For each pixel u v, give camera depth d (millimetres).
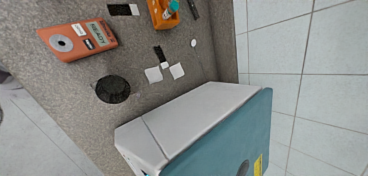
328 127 315
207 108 293
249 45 391
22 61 219
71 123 278
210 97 349
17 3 204
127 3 293
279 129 432
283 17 295
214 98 335
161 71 382
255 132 294
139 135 262
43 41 229
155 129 268
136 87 347
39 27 222
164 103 413
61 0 231
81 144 298
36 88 236
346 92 264
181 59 416
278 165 507
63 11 236
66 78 258
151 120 314
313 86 305
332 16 236
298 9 269
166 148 203
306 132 364
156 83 380
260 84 418
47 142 890
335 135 311
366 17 208
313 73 294
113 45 274
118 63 308
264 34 343
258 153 340
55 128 900
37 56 228
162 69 383
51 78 245
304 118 353
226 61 475
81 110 284
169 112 329
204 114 271
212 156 202
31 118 819
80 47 241
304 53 292
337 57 253
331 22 240
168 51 382
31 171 872
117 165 362
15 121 781
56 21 233
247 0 342
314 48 275
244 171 299
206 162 195
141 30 324
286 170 485
